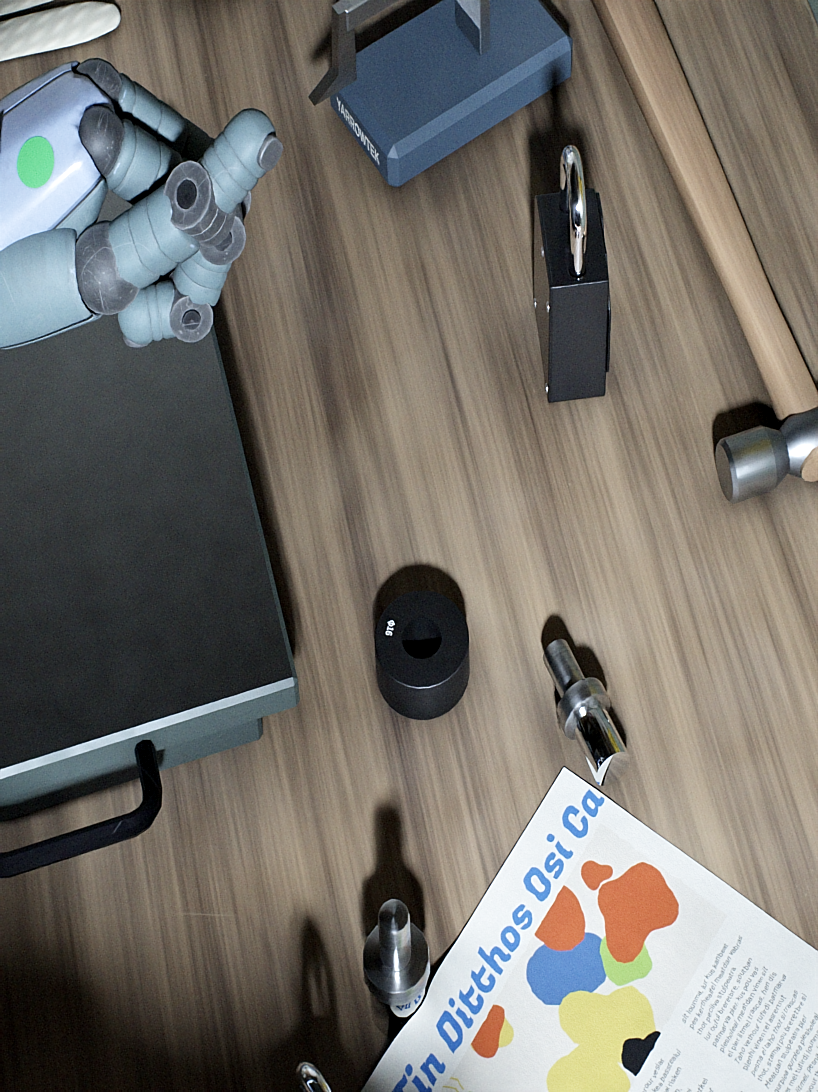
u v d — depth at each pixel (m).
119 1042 0.935
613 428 1.080
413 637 1.015
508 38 1.175
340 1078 0.924
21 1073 0.930
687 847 0.970
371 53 1.173
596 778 0.975
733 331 1.106
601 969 0.943
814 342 1.101
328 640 1.027
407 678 0.993
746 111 1.177
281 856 0.974
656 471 1.067
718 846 0.970
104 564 0.996
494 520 1.056
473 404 1.090
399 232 1.144
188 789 0.992
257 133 0.725
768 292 1.094
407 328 1.114
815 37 1.201
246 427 1.087
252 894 0.966
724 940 0.948
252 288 1.129
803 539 1.046
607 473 1.067
